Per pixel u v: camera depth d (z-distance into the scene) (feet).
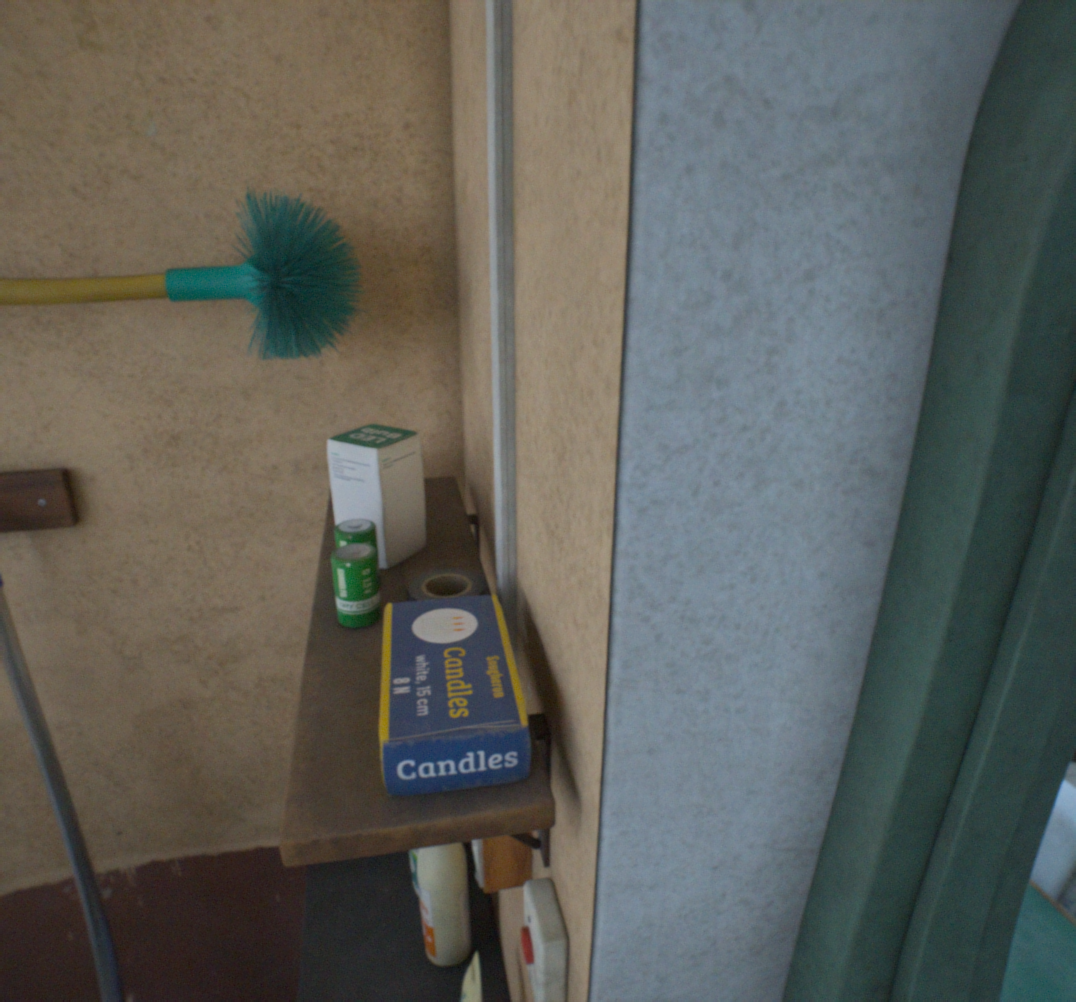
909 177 0.895
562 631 1.369
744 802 1.270
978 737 1.093
